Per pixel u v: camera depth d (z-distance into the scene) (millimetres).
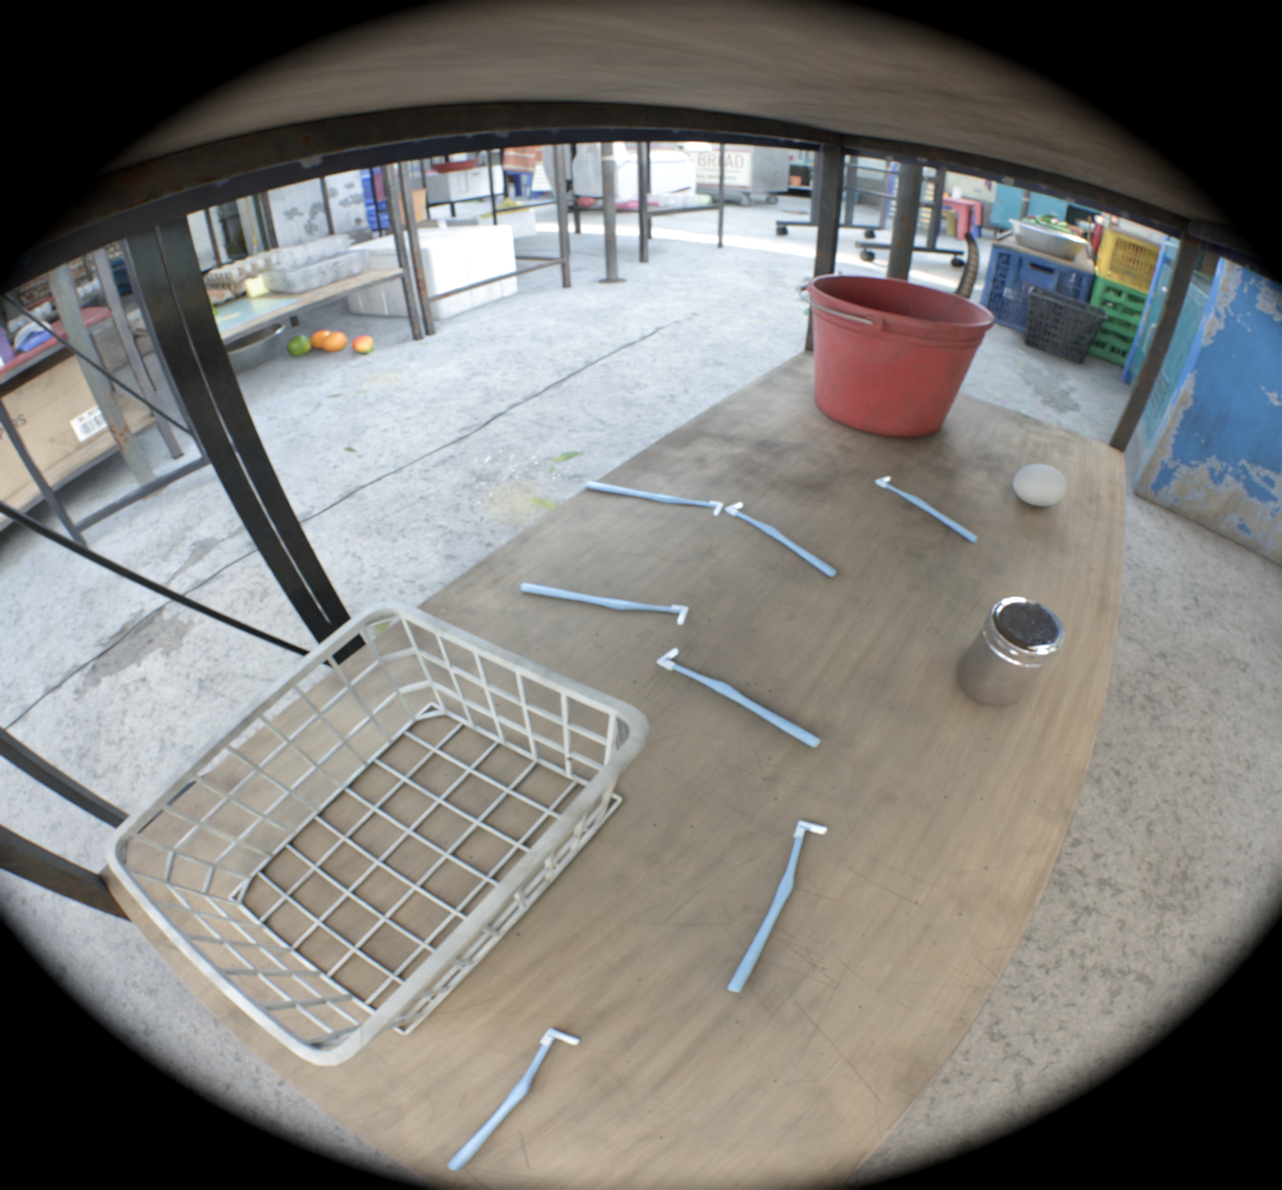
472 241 1850
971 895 372
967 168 689
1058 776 440
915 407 788
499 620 587
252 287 1570
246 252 2693
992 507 719
